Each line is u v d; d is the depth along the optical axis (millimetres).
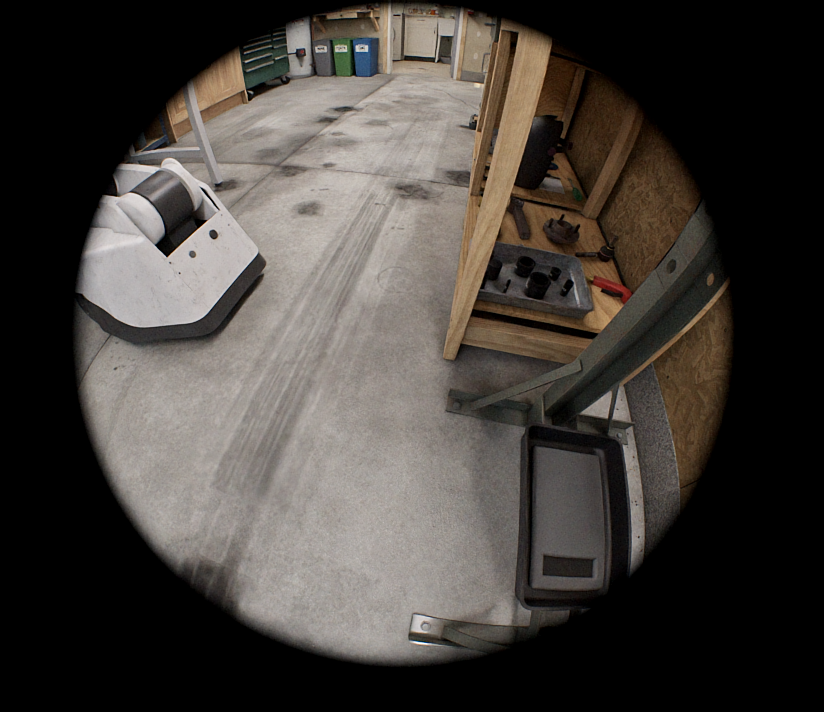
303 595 534
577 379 562
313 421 771
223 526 603
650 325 462
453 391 798
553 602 435
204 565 545
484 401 761
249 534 599
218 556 562
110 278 672
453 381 860
